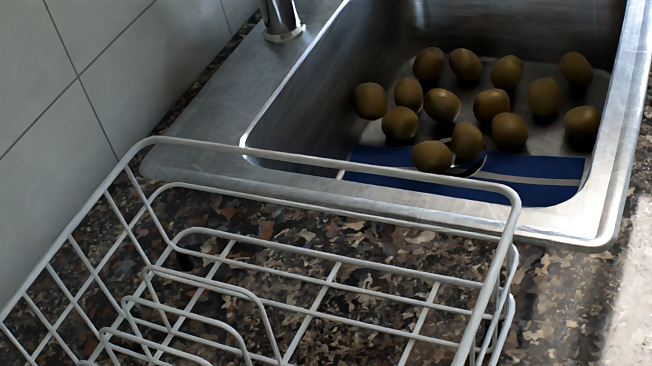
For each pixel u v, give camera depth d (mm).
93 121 779
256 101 854
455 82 1091
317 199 714
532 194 897
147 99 852
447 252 638
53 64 716
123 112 819
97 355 606
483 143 983
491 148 973
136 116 839
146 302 532
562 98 1015
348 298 625
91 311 675
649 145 674
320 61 936
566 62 998
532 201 889
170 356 619
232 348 582
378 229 675
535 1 1021
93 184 793
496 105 976
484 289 444
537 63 1080
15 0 659
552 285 587
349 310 616
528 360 543
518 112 1013
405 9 1109
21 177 700
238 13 985
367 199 702
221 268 681
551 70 1065
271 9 908
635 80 740
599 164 668
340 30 973
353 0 996
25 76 686
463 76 1068
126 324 655
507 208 655
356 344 589
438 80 1103
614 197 633
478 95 986
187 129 844
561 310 568
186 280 646
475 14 1079
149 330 645
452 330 579
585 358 531
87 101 767
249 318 632
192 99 891
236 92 876
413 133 1006
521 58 1090
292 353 596
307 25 953
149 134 859
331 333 603
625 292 564
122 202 780
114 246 619
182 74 902
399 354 574
